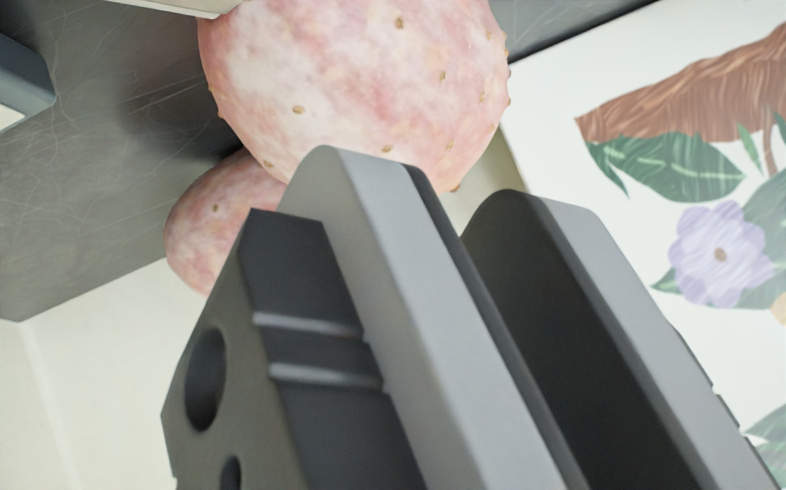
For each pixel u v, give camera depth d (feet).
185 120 0.974
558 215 0.268
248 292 0.215
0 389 1.230
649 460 0.218
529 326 0.259
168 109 0.940
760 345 1.083
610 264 0.260
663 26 1.110
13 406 1.243
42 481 1.234
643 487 0.218
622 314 0.244
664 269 1.100
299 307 0.218
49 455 1.277
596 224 0.274
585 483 0.191
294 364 0.204
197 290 1.044
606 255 0.263
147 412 1.301
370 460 0.193
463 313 0.216
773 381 1.080
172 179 1.094
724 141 1.097
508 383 0.205
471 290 0.224
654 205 1.104
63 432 1.316
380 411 0.204
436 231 0.236
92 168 0.994
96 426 1.310
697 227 1.097
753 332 1.085
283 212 0.264
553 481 0.188
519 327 0.262
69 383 1.325
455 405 0.193
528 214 0.266
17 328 1.333
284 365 0.203
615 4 1.092
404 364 0.207
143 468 1.291
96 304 1.334
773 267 1.085
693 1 1.107
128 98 0.891
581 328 0.243
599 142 1.115
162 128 0.971
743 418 1.083
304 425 0.193
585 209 0.279
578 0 1.048
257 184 1.007
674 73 1.107
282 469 0.190
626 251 1.106
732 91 1.098
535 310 0.258
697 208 1.098
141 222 1.175
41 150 0.918
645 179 1.107
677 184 1.102
